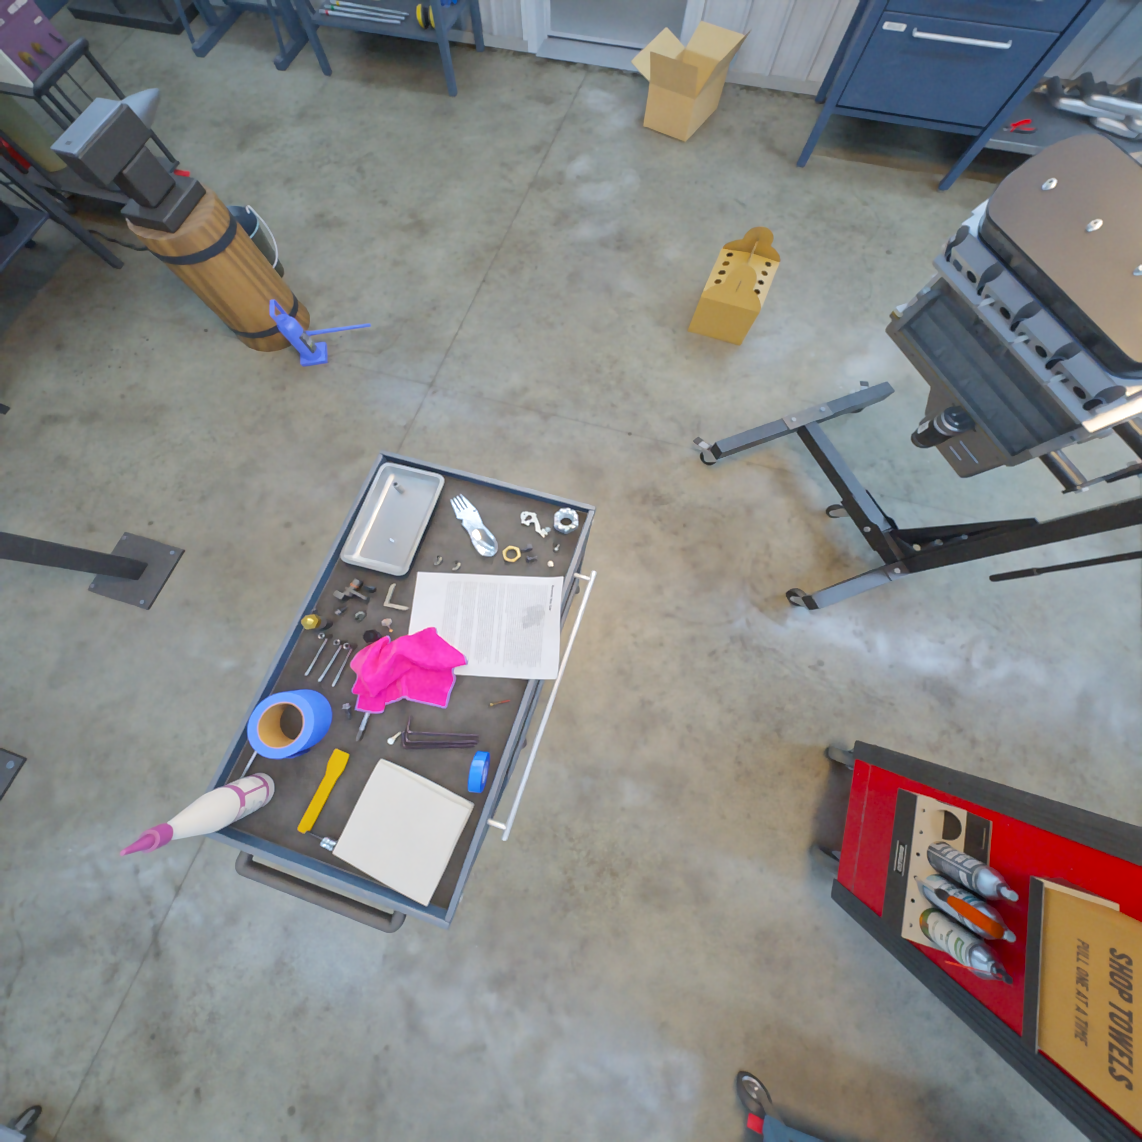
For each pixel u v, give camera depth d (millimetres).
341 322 1958
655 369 1838
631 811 1381
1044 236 628
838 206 2061
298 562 1647
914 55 1682
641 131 2244
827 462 1516
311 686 679
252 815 631
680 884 1322
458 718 659
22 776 1465
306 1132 1188
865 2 1902
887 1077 1184
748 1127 1164
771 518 1639
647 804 1385
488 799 607
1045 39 1557
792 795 1379
